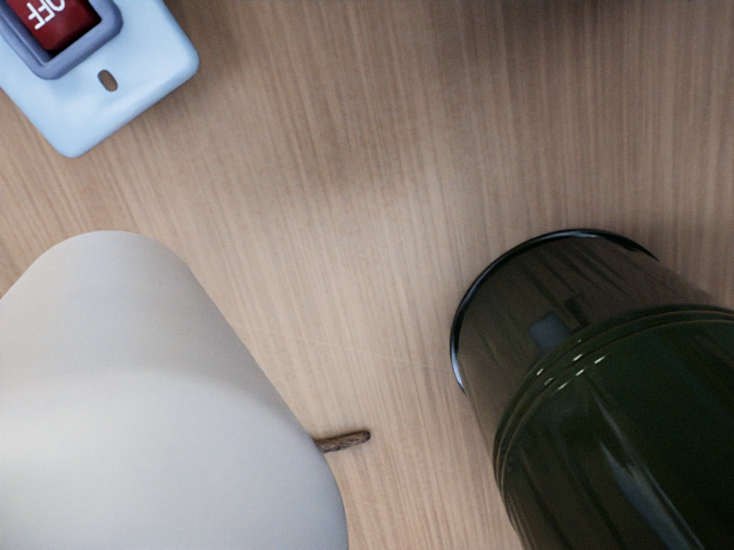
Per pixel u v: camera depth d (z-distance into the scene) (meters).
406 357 0.246
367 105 0.199
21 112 0.195
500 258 0.224
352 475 0.274
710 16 0.192
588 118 0.205
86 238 0.095
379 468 0.273
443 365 0.249
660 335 0.143
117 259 0.073
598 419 0.132
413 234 0.221
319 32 0.188
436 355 0.246
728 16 0.192
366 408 0.257
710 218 0.224
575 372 0.148
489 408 0.183
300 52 0.191
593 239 0.214
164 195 0.210
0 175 0.204
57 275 0.064
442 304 0.235
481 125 0.204
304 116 0.200
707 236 0.228
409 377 0.251
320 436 0.263
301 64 0.192
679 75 0.200
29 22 0.143
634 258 0.195
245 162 0.206
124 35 0.148
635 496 0.112
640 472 0.114
